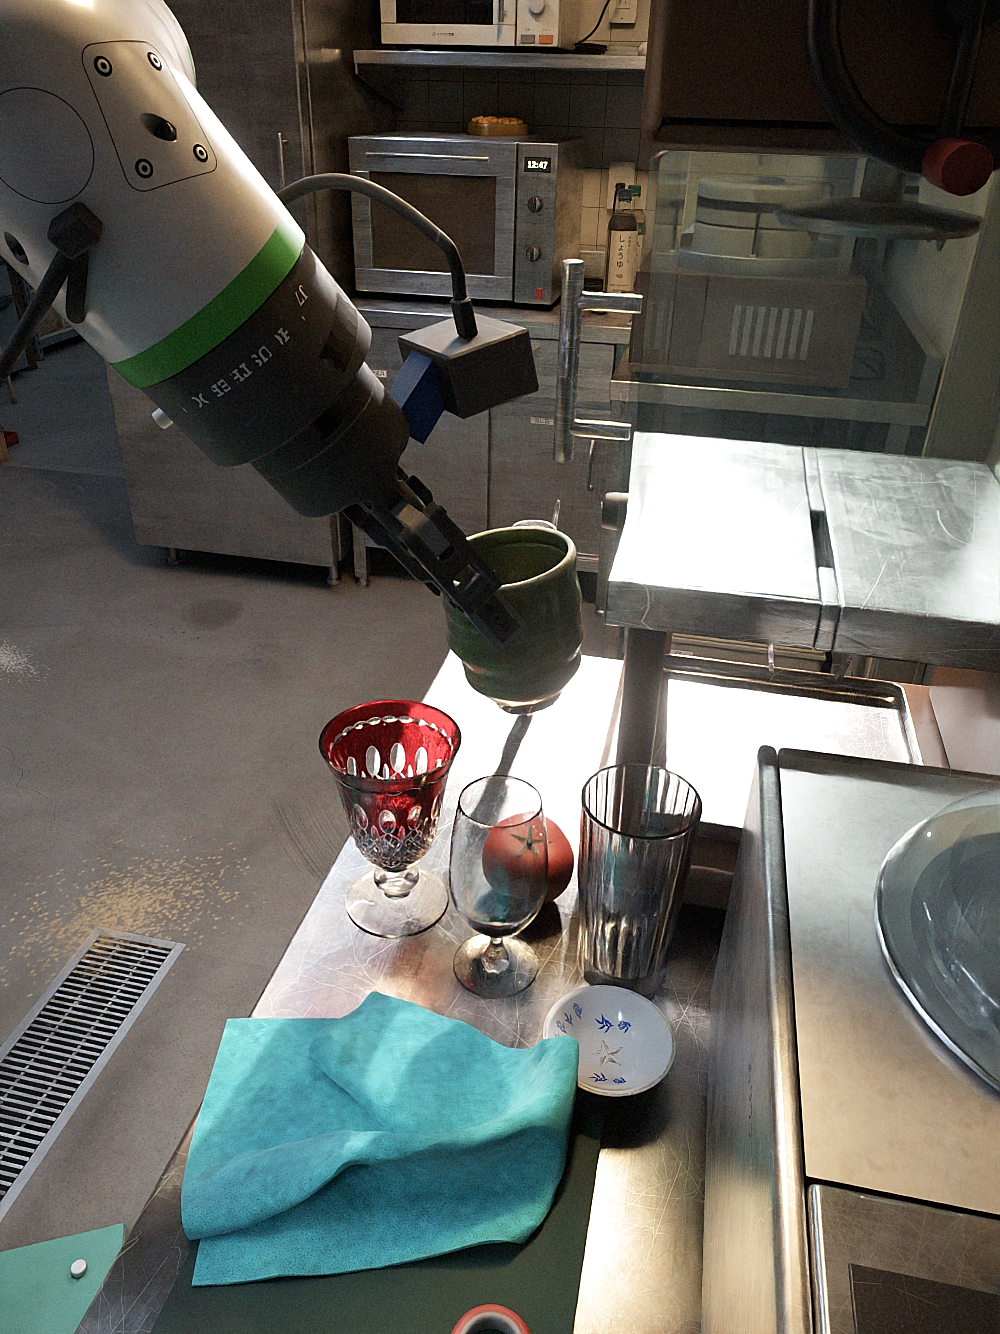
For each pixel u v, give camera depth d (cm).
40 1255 123.5
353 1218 48.9
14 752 216.9
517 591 53.7
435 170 237.3
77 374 490.5
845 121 40.2
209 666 250.5
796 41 42.1
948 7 37.8
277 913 176.9
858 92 40.0
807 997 36.5
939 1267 28.2
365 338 44.9
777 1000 36.4
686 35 42.9
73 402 448.6
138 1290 46.4
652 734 62.7
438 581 47.6
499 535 60.4
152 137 36.3
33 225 36.6
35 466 374.6
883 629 54.5
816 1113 32.4
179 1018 156.7
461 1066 56.6
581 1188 50.8
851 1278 27.8
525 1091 54.2
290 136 224.0
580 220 274.8
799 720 81.3
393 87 267.5
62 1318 117.3
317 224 237.8
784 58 42.5
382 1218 49.0
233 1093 55.2
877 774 48.6
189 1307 45.5
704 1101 55.8
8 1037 152.9
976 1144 31.6
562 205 243.9
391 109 275.4
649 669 59.8
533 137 251.8
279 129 223.8
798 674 85.7
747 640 56.7
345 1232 48.3
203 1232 47.7
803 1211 29.7
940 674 81.8
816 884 41.8
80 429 414.8
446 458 265.7
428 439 264.1
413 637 265.9
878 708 83.2
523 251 242.1
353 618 274.6
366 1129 53.2
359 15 245.2
